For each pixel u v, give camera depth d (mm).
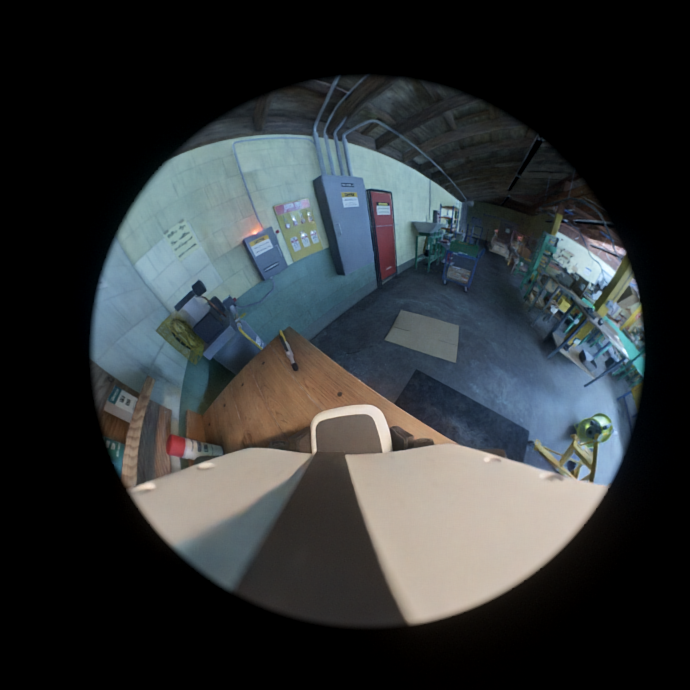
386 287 2476
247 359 741
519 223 3942
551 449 473
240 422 341
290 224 882
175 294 407
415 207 2010
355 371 1458
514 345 1317
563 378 804
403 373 1368
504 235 5389
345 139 445
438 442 265
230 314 679
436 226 1929
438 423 1014
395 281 2605
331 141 441
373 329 1806
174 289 386
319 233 1166
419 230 2170
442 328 1660
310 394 390
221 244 548
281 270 996
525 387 966
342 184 820
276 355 514
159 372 216
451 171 1333
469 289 2069
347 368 1494
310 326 1753
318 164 602
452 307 1914
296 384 417
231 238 585
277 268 957
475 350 1390
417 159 1127
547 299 1146
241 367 724
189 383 400
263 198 560
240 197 424
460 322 1696
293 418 347
